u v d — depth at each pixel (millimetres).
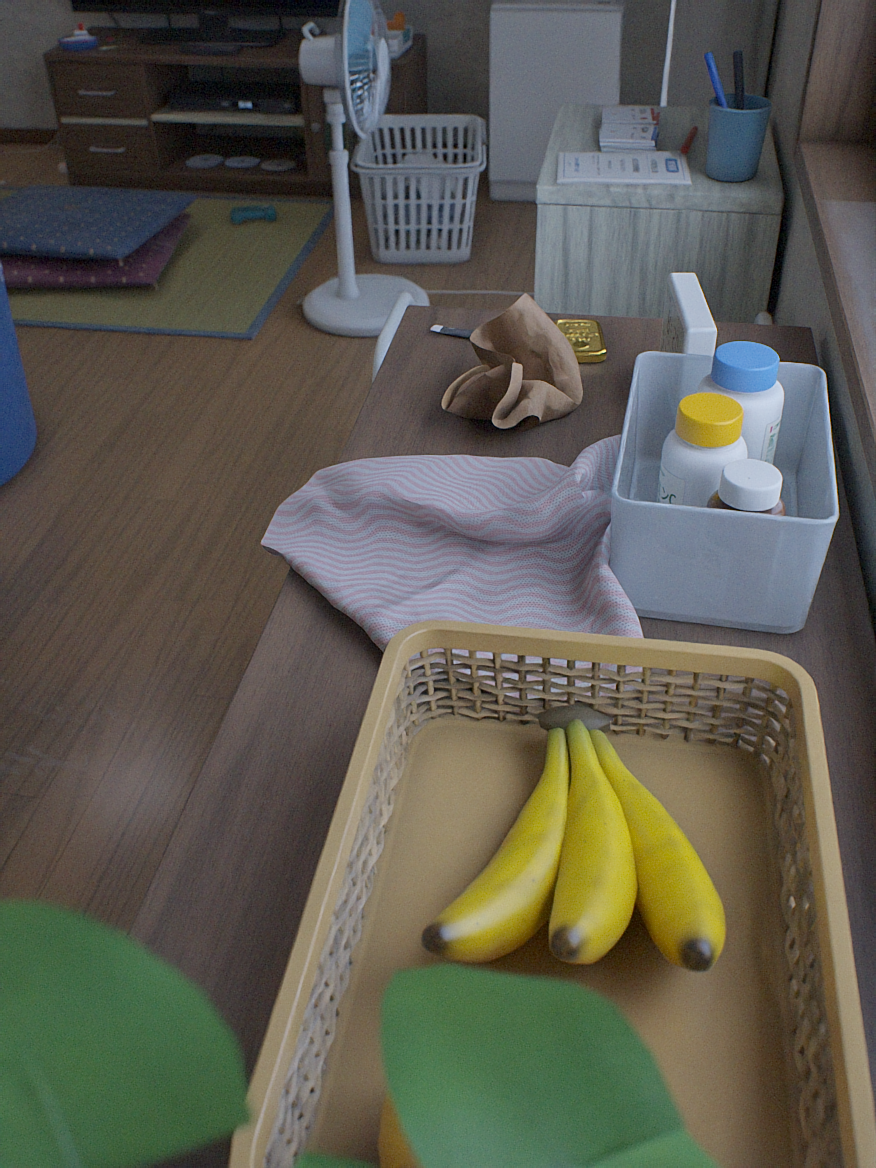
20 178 4134
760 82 1730
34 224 3346
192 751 1868
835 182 1171
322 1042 483
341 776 630
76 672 2024
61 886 1659
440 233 3526
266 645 718
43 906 198
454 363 1018
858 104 1253
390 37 3647
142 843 1719
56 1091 178
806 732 554
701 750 630
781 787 589
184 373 2918
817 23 1213
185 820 607
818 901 486
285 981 450
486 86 4058
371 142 3651
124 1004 185
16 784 1817
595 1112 229
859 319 915
